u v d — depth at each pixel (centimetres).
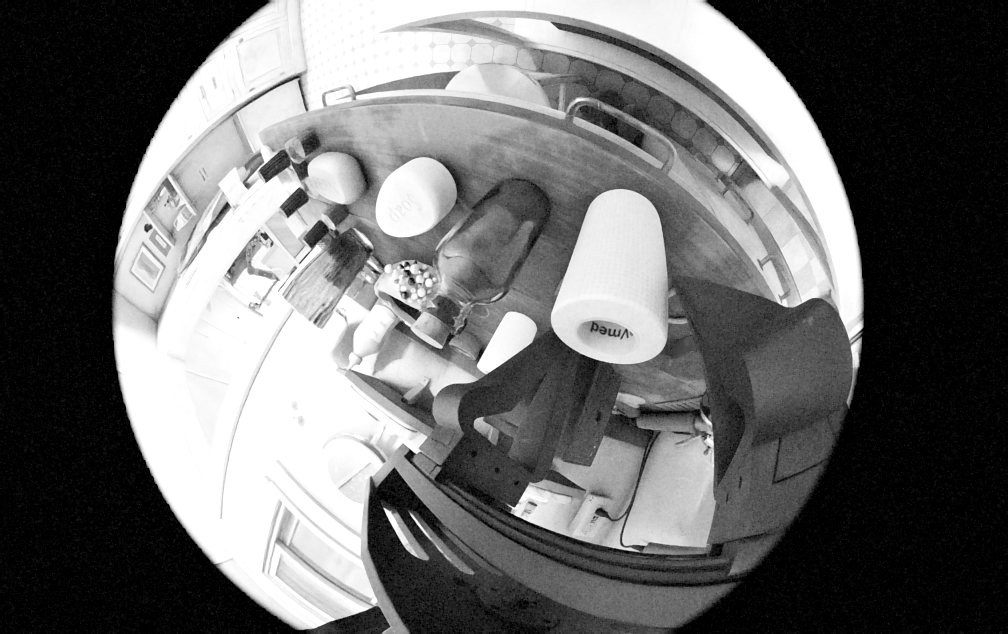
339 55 41.7
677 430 21.7
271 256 109.1
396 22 8.4
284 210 15.3
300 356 42.3
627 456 39.5
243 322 214.0
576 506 33.7
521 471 6.2
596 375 21.7
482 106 8.3
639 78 25.2
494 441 35.7
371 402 30.1
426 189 10.7
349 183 14.8
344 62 47.5
